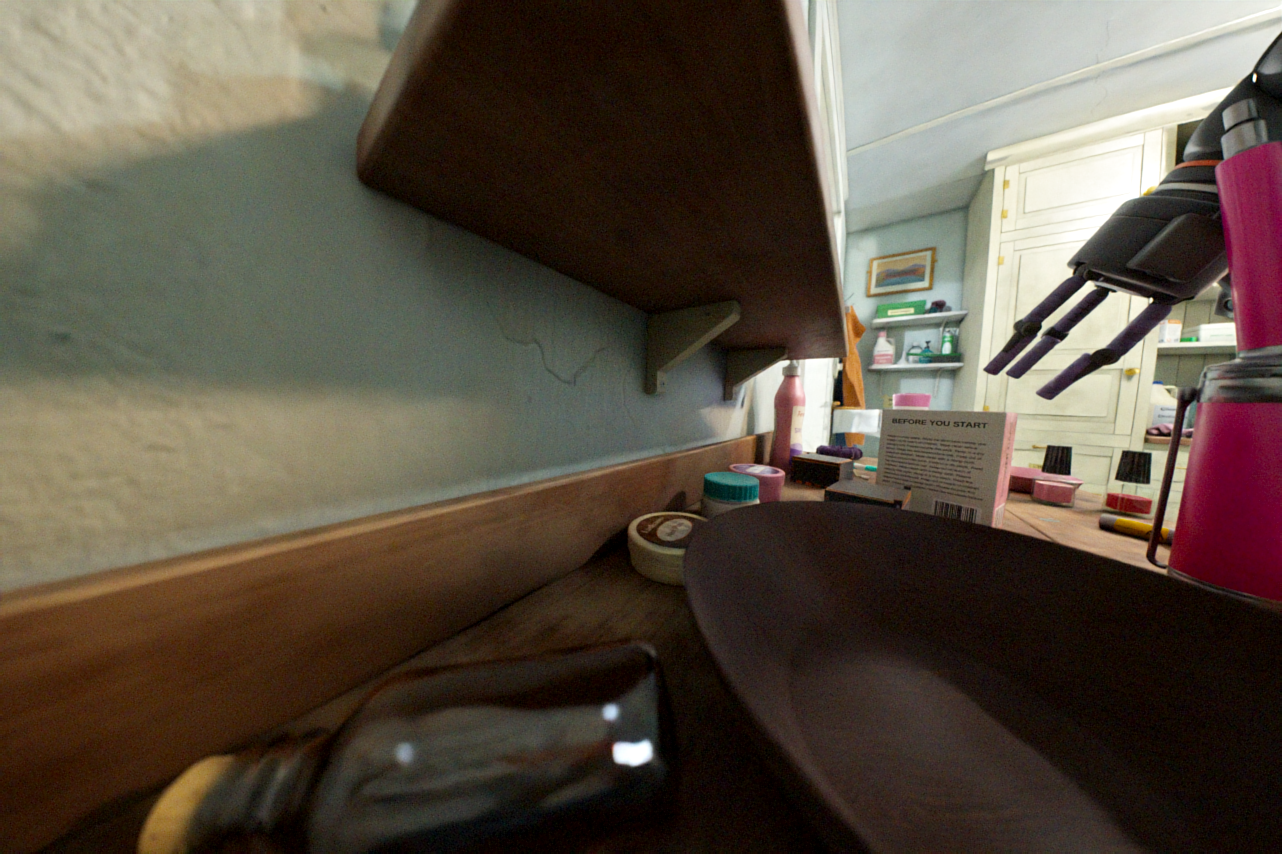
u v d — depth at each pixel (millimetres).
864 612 142
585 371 198
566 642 127
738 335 308
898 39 1027
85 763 60
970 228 1819
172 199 73
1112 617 101
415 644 115
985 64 1076
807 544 162
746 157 87
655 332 245
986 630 122
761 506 165
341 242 101
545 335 171
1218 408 160
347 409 106
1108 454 1315
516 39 59
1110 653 96
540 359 169
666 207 112
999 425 236
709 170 93
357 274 105
